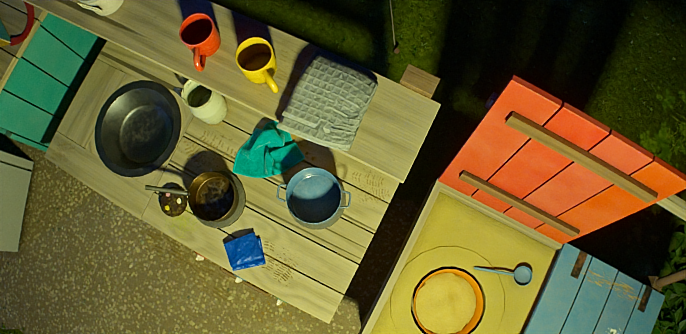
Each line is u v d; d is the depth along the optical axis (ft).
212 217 4.402
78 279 6.322
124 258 6.382
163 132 4.851
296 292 4.347
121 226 6.454
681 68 6.898
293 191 4.441
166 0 2.752
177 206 4.375
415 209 6.512
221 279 6.351
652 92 6.817
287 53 2.689
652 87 6.831
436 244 4.858
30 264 6.345
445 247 4.844
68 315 6.232
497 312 4.737
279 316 6.278
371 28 6.931
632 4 7.074
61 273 6.332
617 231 6.464
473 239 4.860
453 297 4.866
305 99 2.601
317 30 6.924
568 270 4.546
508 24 6.963
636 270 6.370
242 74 2.668
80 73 4.991
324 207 4.421
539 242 4.867
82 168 4.523
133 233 6.440
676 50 6.951
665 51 6.942
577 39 6.941
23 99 4.314
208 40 2.509
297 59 2.683
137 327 6.227
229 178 4.471
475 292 4.877
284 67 2.675
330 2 7.001
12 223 6.142
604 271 4.542
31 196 6.515
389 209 6.511
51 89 4.612
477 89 6.787
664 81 6.853
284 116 2.594
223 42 2.701
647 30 6.999
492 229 4.883
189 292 6.317
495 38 6.922
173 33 2.714
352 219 4.456
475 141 3.642
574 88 6.807
